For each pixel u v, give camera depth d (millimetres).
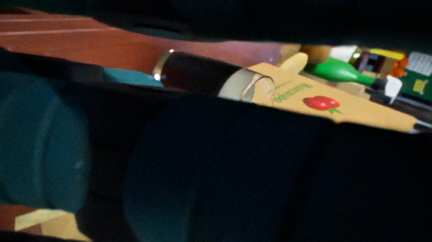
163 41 341
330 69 780
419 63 2358
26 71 58
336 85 1201
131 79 89
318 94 444
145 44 323
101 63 292
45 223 326
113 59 301
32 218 310
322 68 791
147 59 335
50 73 62
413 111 1897
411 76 2419
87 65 69
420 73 2373
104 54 290
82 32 264
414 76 2406
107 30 281
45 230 330
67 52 261
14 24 274
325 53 716
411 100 2437
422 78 2373
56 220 336
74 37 260
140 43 318
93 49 279
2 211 281
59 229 346
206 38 53
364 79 753
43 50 245
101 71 76
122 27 55
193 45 383
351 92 1170
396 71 2339
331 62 790
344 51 841
